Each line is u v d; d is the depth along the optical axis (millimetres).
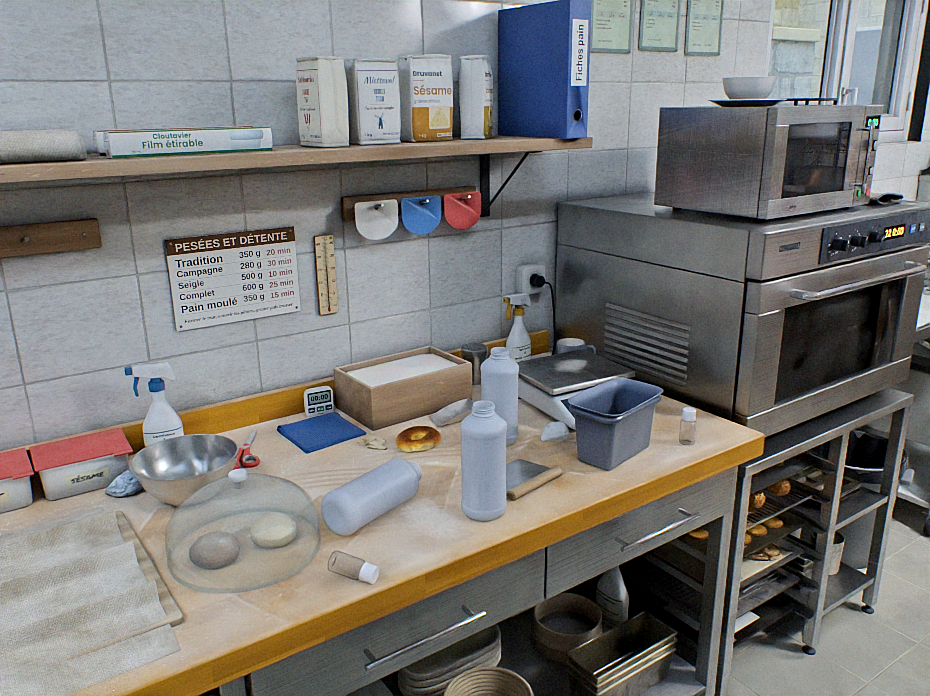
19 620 1161
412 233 2051
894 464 2401
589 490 1552
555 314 2399
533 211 2271
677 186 2043
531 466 1643
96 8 1514
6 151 1286
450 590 1377
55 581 1233
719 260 1858
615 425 1590
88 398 1680
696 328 1953
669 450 1723
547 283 2242
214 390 1840
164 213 1678
